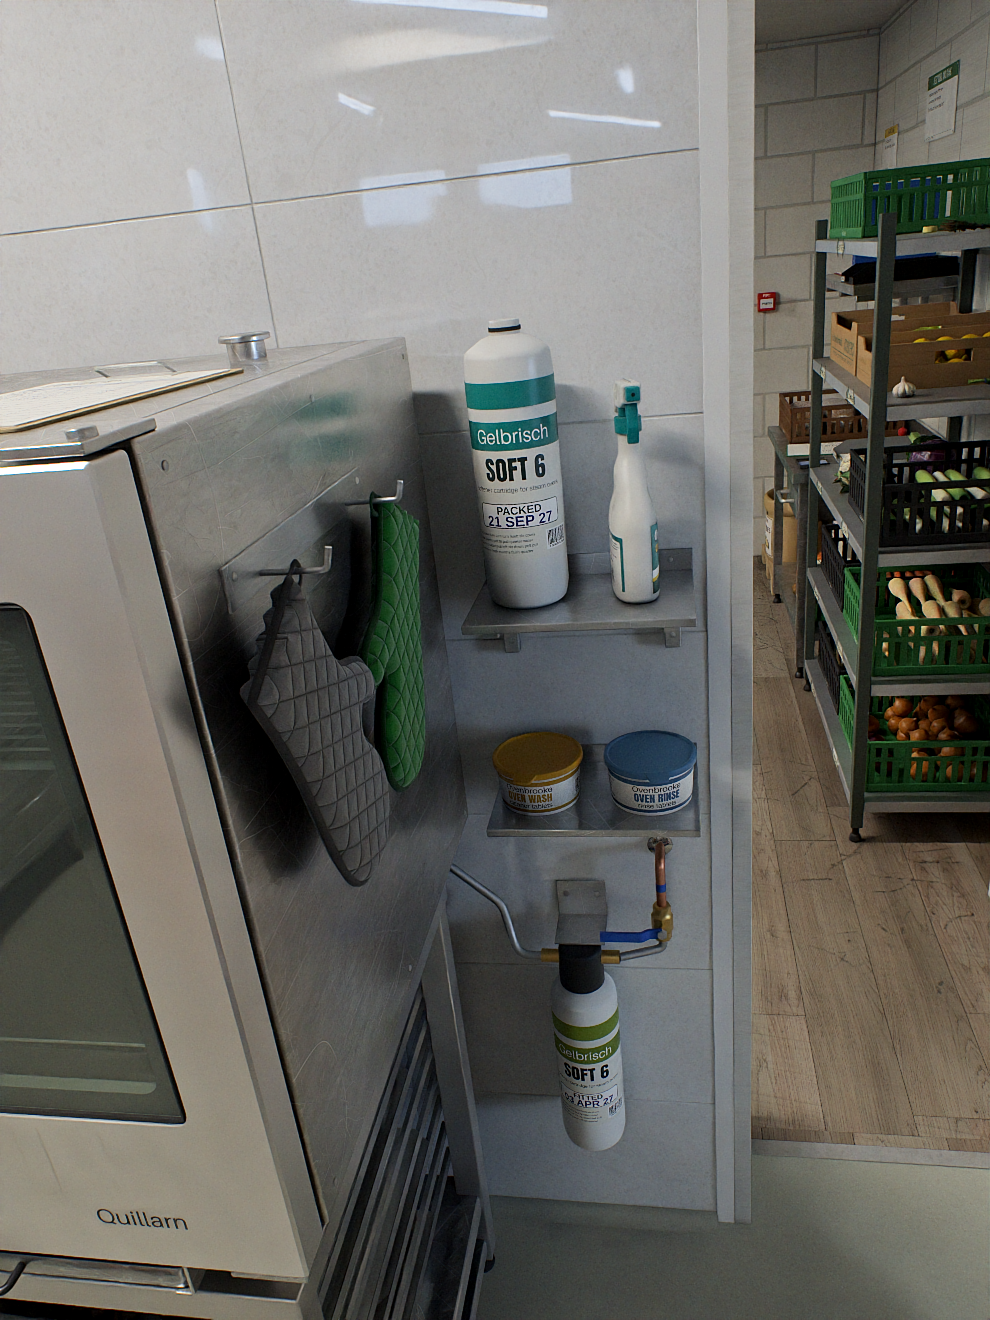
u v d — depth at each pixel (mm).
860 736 2750
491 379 1118
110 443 569
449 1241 1626
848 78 4516
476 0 1095
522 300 1218
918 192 2670
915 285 3317
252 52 1152
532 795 1326
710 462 1260
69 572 573
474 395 1141
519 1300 1728
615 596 1250
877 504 2483
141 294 1290
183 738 635
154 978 698
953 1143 1931
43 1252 858
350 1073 928
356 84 1149
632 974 1624
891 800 2828
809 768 3308
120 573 570
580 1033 1524
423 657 1237
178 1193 794
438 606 1322
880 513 2545
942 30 3454
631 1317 1682
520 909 1606
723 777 1444
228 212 1230
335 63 1143
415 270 1223
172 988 699
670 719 1422
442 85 1135
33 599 584
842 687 3219
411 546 1025
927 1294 1667
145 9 1152
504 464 1155
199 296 1279
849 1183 1873
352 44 1132
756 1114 2040
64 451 546
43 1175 812
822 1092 2075
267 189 1212
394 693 962
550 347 1236
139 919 677
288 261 1243
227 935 688
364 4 1114
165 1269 851
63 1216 831
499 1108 1800
